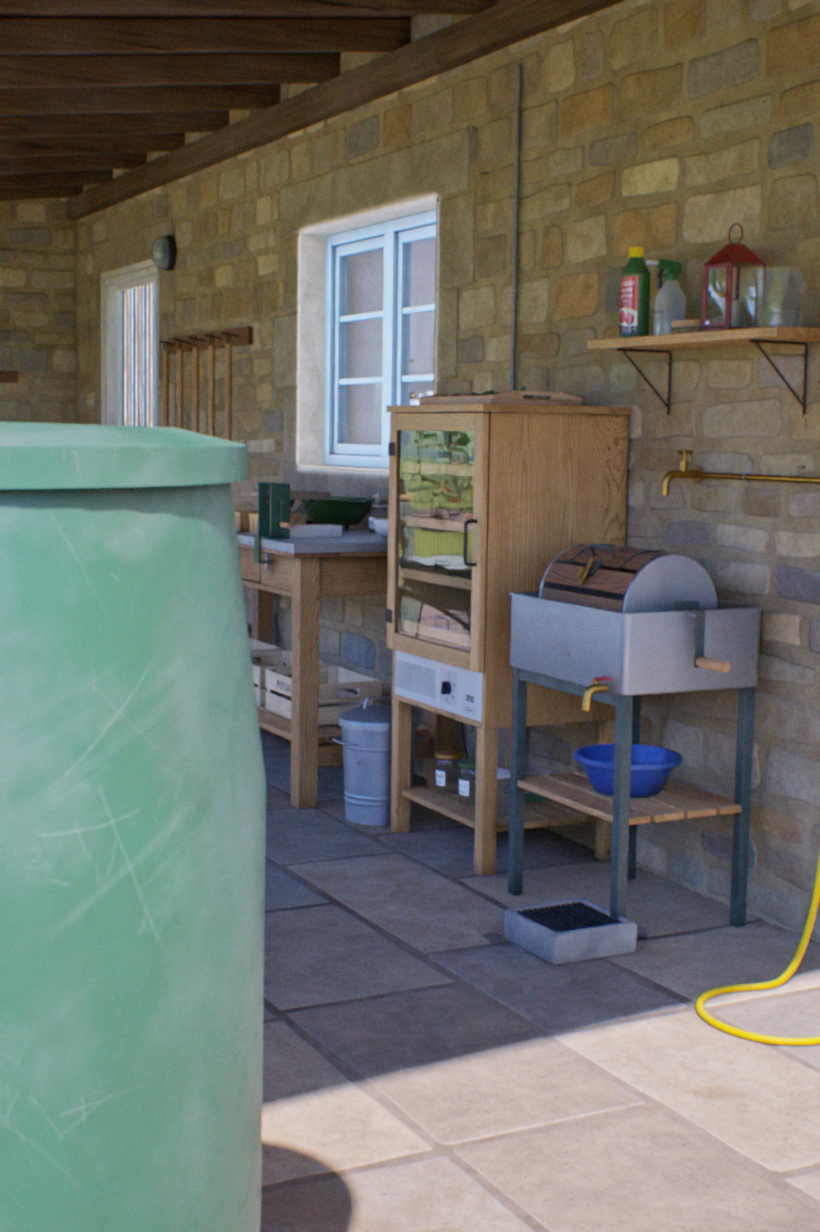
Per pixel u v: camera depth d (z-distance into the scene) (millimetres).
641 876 4608
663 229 4478
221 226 7516
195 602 1043
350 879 4534
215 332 7562
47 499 947
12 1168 947
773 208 4069
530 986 3674
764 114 4081
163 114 7242
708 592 4057
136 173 8390
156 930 1001
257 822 1123
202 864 1035
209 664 1055
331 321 6750
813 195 3935
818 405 3946
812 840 4021
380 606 6171
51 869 942
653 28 4489
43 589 943
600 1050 3295
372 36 5706
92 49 5267
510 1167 2761
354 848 4875
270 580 5523
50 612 946
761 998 3619
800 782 4057
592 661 3992
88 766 959
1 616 928
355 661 6379
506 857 4796
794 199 3997
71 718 953
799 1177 2735
